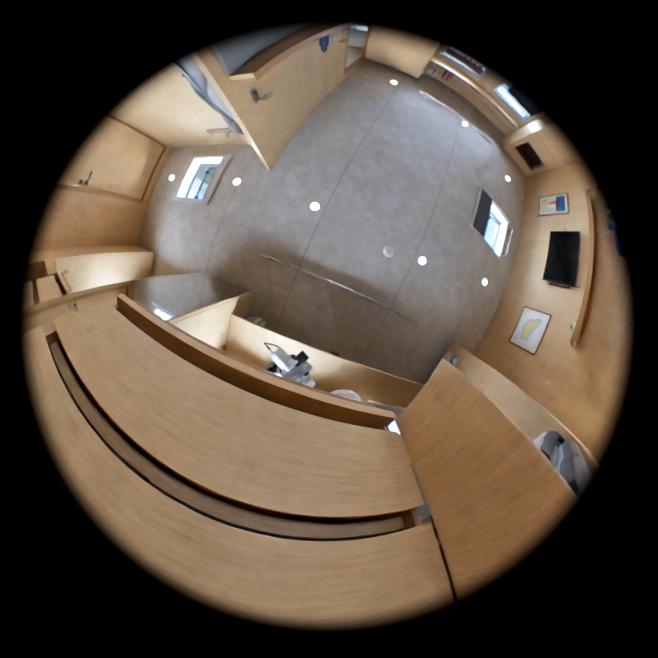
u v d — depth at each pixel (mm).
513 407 637
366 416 306
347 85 550
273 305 1437
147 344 193
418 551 58
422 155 924
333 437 230
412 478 179
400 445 251
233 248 1253
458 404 192
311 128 850
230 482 107
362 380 1239
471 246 1232
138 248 1019
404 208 1152
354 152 965
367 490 151
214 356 262
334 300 1432
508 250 1196
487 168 838
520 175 717
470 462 121
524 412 531
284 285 1381
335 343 1566
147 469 74
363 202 1147
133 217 834
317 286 1390
